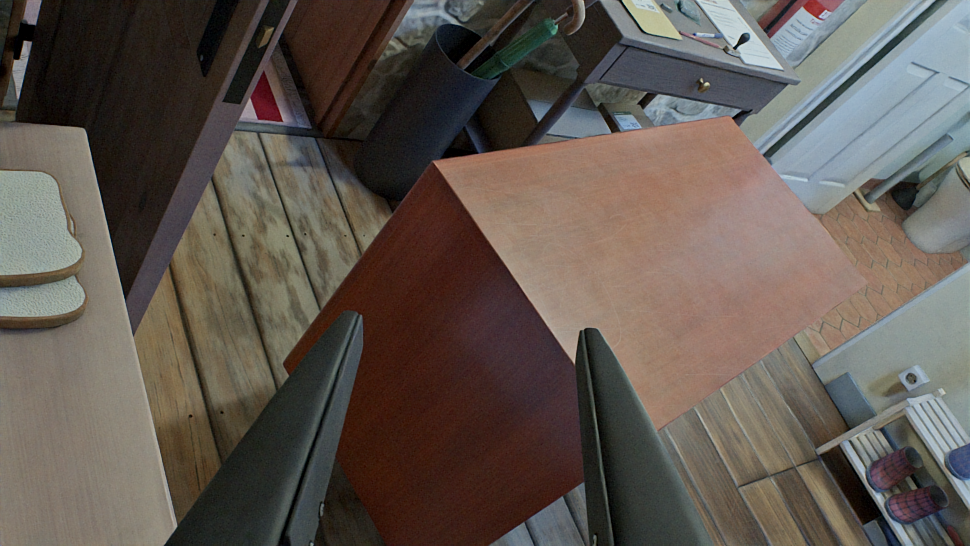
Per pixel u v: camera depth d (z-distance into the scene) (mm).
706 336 1306
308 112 2326
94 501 585
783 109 3067
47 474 579
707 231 1517
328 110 2269
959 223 4140
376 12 2064
